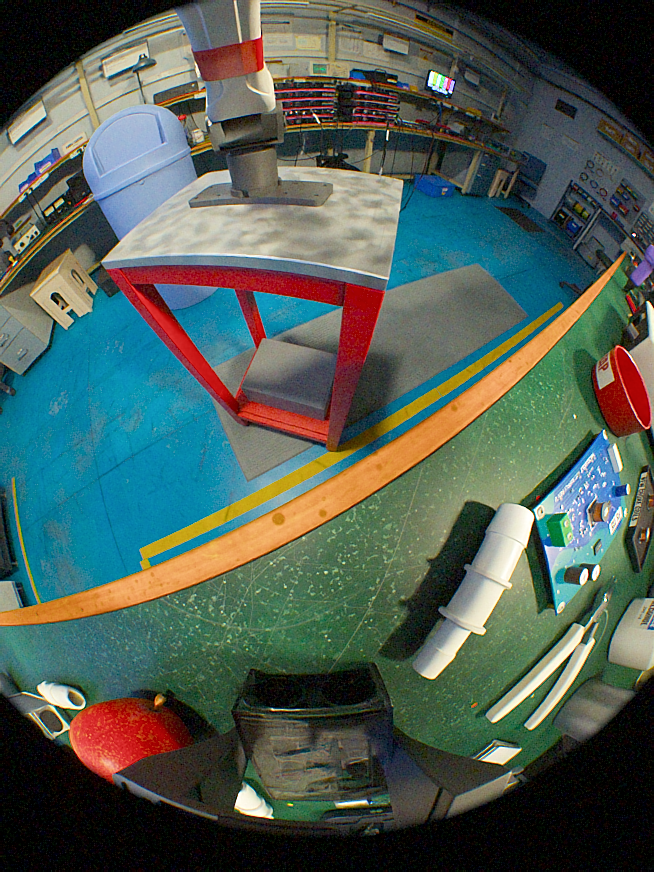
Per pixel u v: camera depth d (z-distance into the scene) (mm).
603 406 111
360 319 239
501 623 75
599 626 53
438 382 995
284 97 638
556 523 77
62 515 744
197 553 92
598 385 116
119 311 1185
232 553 93
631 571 63
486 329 1112
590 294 175
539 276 1381
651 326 84
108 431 909
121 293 1250
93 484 816
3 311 604
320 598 86
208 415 940
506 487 101
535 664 57
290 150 1434
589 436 109
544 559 85
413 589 87
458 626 65
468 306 1167
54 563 639
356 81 736
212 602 84
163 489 830
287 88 583
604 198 957
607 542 73
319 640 79
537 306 1229
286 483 851
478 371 1019
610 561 74
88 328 1154
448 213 1627
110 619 72
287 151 1434
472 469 105
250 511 813
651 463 95
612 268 249
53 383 1012
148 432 911
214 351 1049
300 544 95
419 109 1205
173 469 860
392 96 733
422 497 101
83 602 73
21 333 821
